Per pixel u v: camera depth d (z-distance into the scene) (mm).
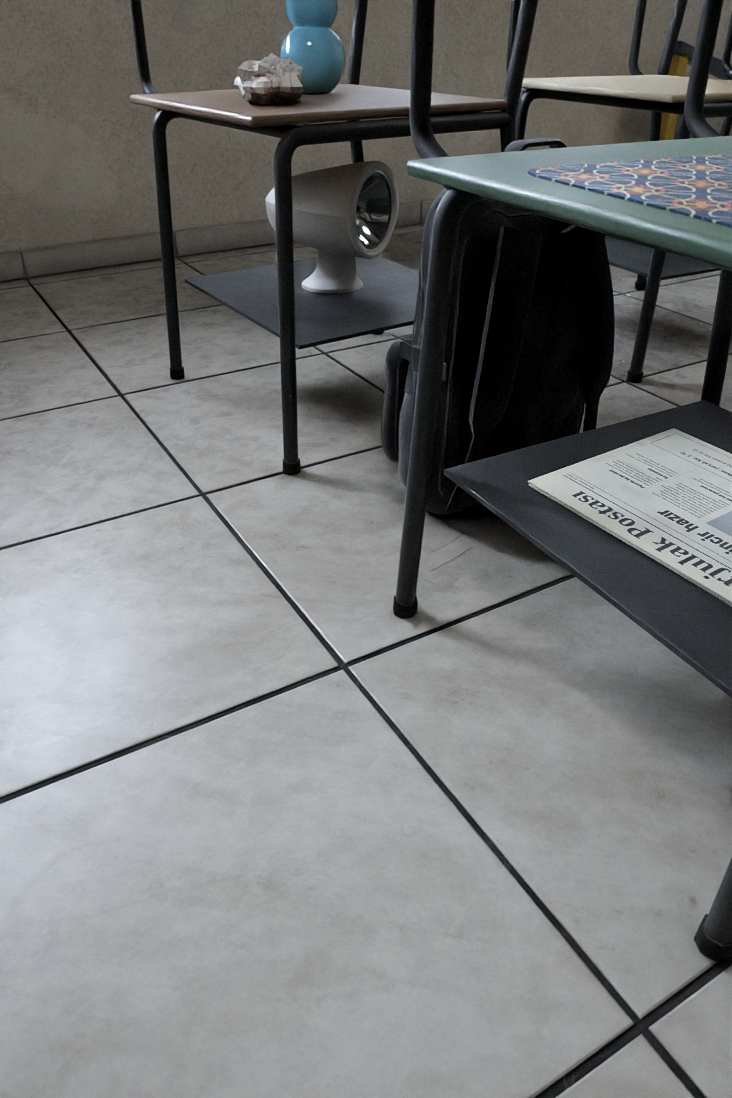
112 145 1946
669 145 671
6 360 1511
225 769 685
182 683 774
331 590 899
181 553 962
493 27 2295
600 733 718
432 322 674
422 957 546
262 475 1125
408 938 558
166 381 1418
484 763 690
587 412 1004
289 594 894
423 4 598
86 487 1098
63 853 615
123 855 614
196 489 1096
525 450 802
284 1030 506
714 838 625
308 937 559
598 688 767
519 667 792
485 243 824
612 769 684
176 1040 501
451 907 577
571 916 571
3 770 684
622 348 1555
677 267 1395
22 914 572
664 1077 482
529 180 518
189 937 559
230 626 846
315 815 645
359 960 545
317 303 1217
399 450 1006
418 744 708
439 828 634
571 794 662
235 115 910
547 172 536
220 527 1010
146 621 853
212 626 846
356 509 1047
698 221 414
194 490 1090
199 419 1283
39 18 1745
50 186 1921
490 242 826
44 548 972
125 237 2066
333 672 789
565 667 792
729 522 678
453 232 633
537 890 588
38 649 816
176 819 642
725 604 591
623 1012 515
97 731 722
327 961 544
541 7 2339
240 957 546
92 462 1160
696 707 745
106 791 665
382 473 1129
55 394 1371
